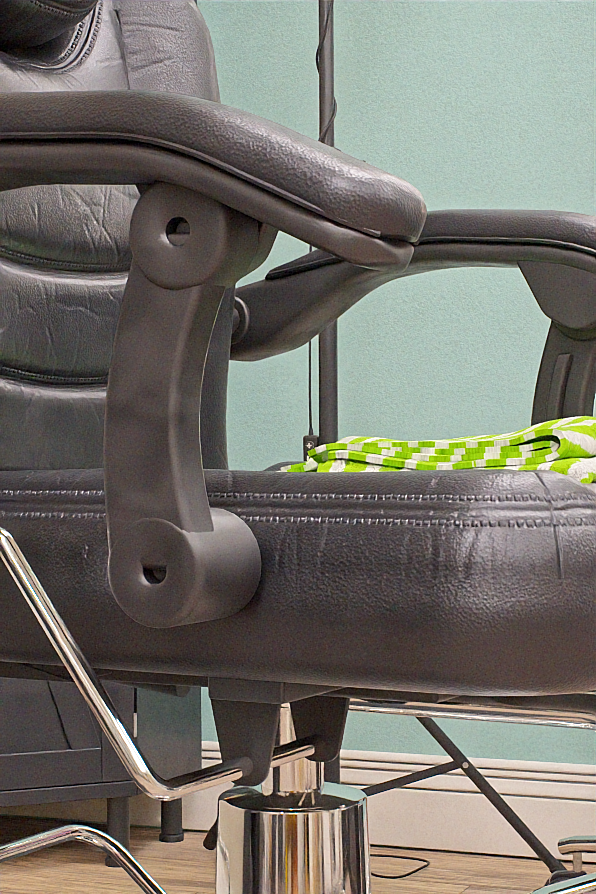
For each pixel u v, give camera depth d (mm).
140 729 2525
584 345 1475
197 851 2619
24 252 1325
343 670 981
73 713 2483
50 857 2587
